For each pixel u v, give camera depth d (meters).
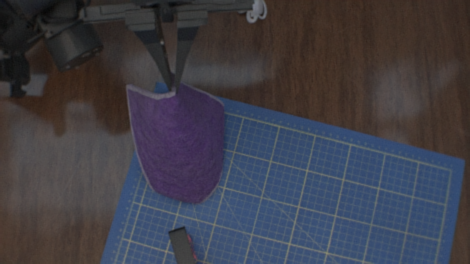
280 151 0.690
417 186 0.673
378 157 0.686
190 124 0.567
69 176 0.684
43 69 0.731
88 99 0.716
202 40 0.740
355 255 0.648
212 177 0.650
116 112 0.710
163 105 0.533
